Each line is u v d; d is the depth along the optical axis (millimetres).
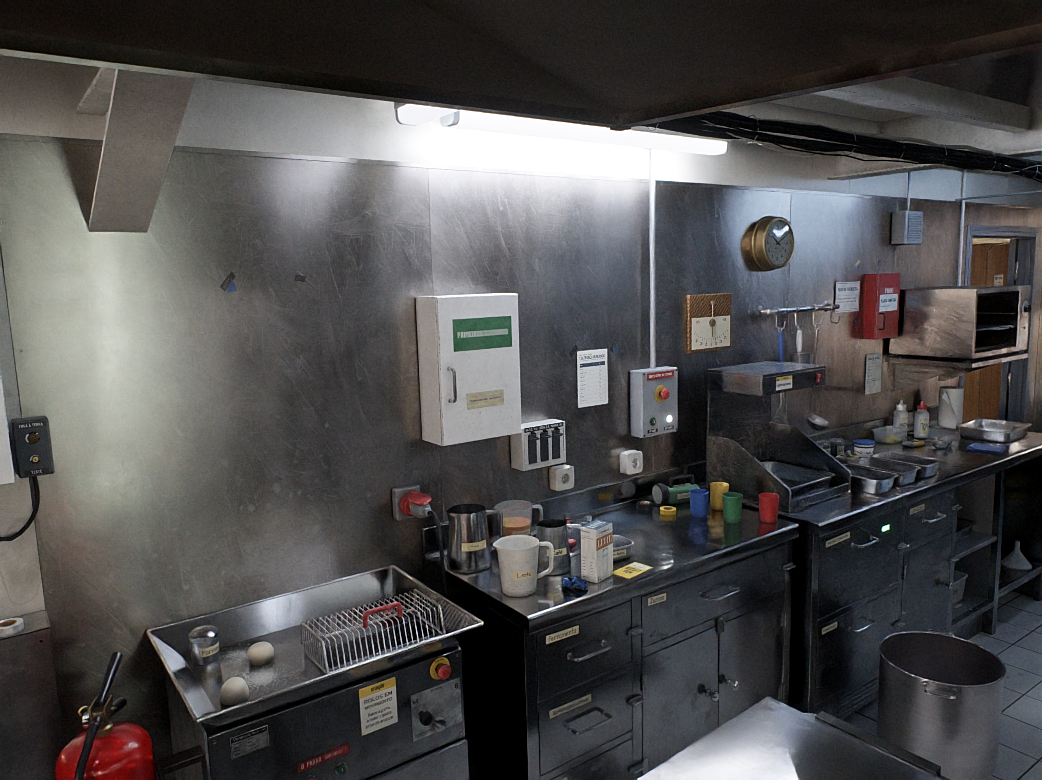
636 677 2361
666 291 3076
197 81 1992
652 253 2954
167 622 2081
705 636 2538
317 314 2241
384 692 1954
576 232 2777
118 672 2021
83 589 1953
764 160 3353
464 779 2113
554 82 1058
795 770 1314
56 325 1862
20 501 1855
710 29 827
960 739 2654
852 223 3791
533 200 2652
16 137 1775
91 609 1969
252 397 2153
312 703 1841
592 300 2854
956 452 3733
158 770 1653
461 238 2499
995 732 2688
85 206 1872
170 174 1975
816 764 1325
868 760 1327
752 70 938
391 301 2375
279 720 1797
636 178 2917
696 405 3250
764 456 3376
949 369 3859
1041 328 5237
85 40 770
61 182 1837
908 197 4035
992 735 2679
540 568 2352
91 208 1880
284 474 2231
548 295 2731
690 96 1066
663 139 2667
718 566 2541
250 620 2171
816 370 3098
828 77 905
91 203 1878
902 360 4019
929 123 3287
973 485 3758
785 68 919
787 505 2867
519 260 2641
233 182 2067
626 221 2913
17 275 1805
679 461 3224
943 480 3259
